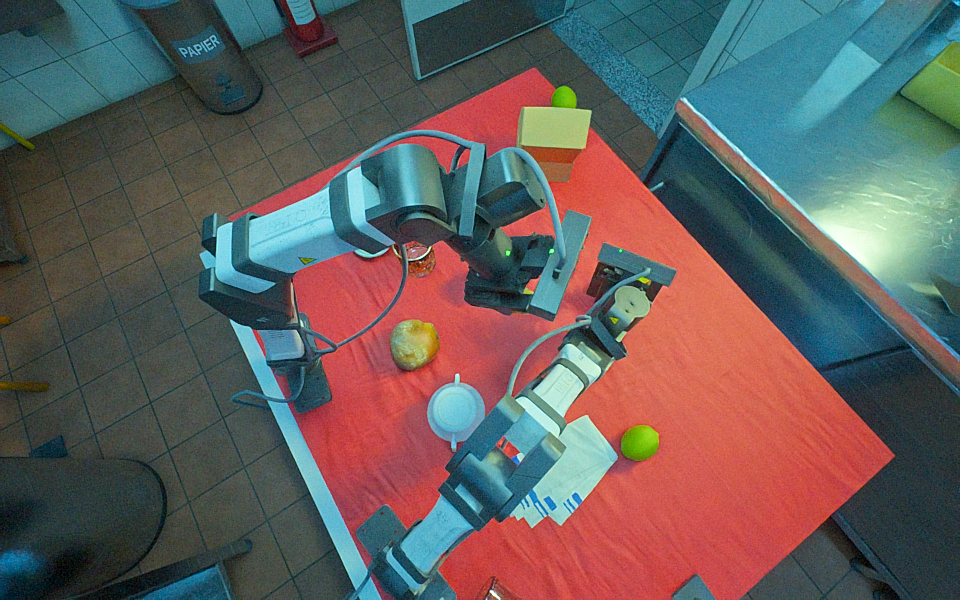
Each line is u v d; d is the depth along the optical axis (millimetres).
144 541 1336
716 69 1577
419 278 920
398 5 2293
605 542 746
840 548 1402
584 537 748
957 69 859
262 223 419
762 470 790
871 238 812
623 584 724
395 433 807
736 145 887
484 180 395
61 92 1887
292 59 2146
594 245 953
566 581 724
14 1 1304
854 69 967
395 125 2004
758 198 925
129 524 1267
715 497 773
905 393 877
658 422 819
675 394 838
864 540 1232
